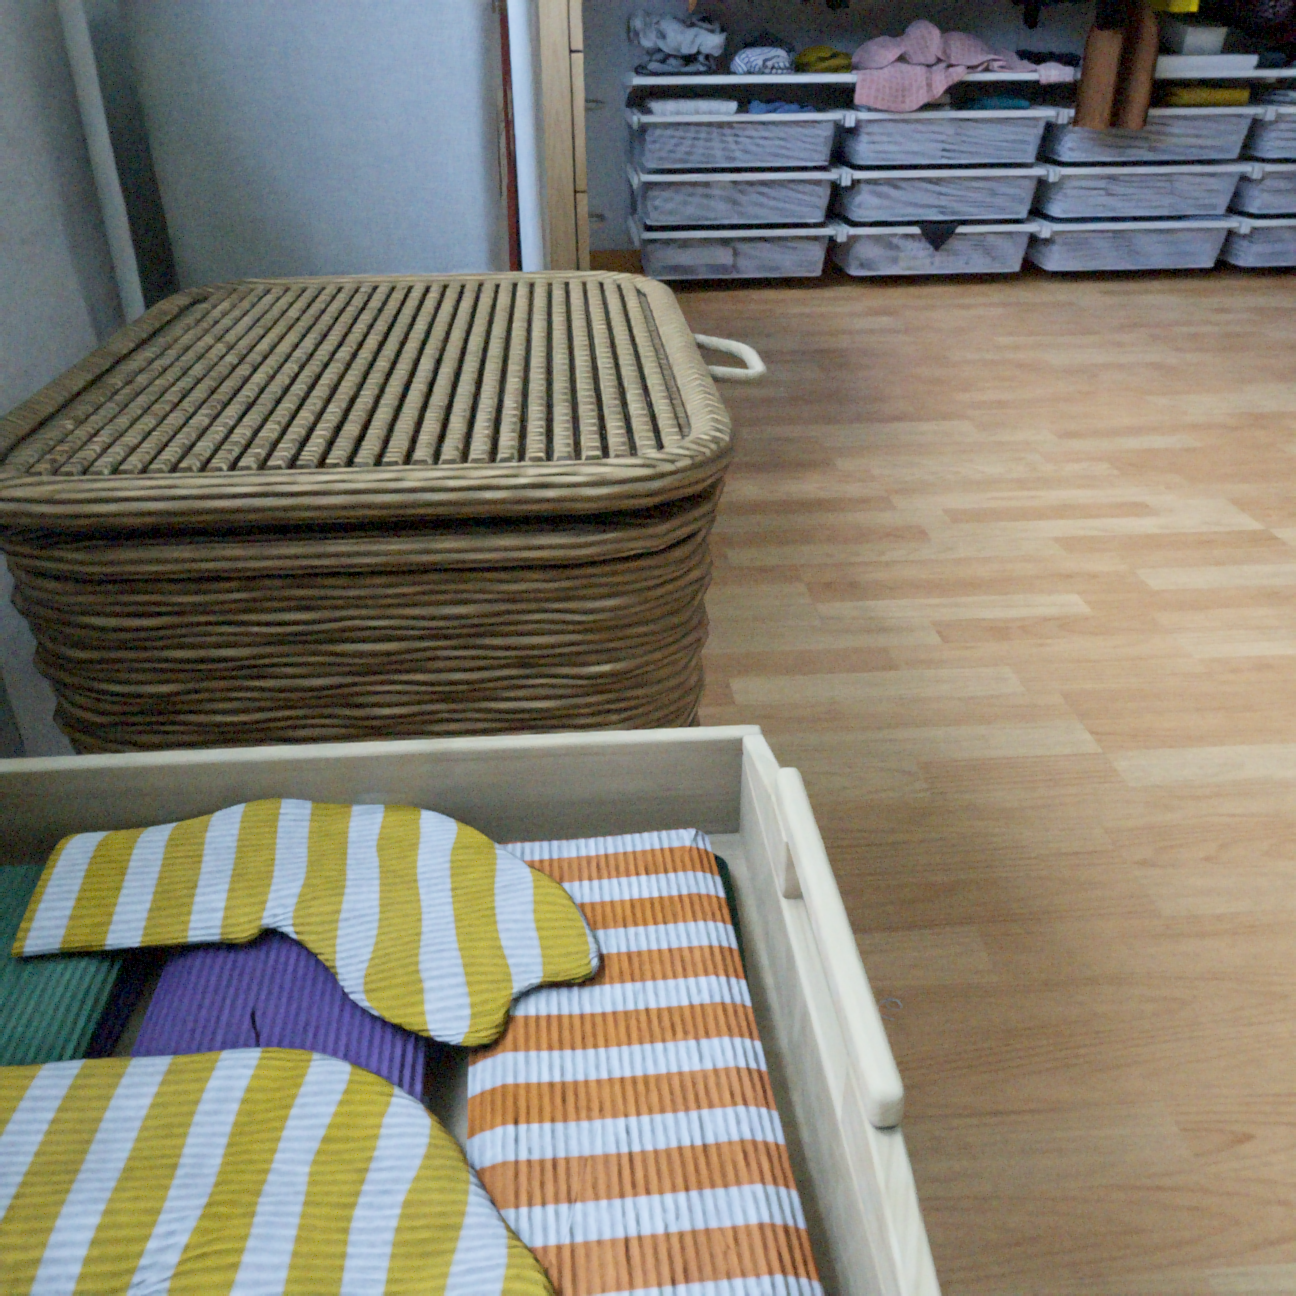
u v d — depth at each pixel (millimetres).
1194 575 1709
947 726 1352
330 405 531
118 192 923
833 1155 289
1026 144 3312
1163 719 1362
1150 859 1137
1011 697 1409
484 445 480
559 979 345
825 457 2177
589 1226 278
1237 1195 814
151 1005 348
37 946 356
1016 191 3355
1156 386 2573
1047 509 1941
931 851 1151
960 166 3398
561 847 406
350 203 963
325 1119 298
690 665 537
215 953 360
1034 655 1500
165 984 354
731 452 489
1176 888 1099
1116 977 999
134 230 1076
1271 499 1973
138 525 446
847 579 1706
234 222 963
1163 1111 877
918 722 1361
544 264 1711
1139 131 3302
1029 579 1702
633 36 3332
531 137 922
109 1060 318
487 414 517
